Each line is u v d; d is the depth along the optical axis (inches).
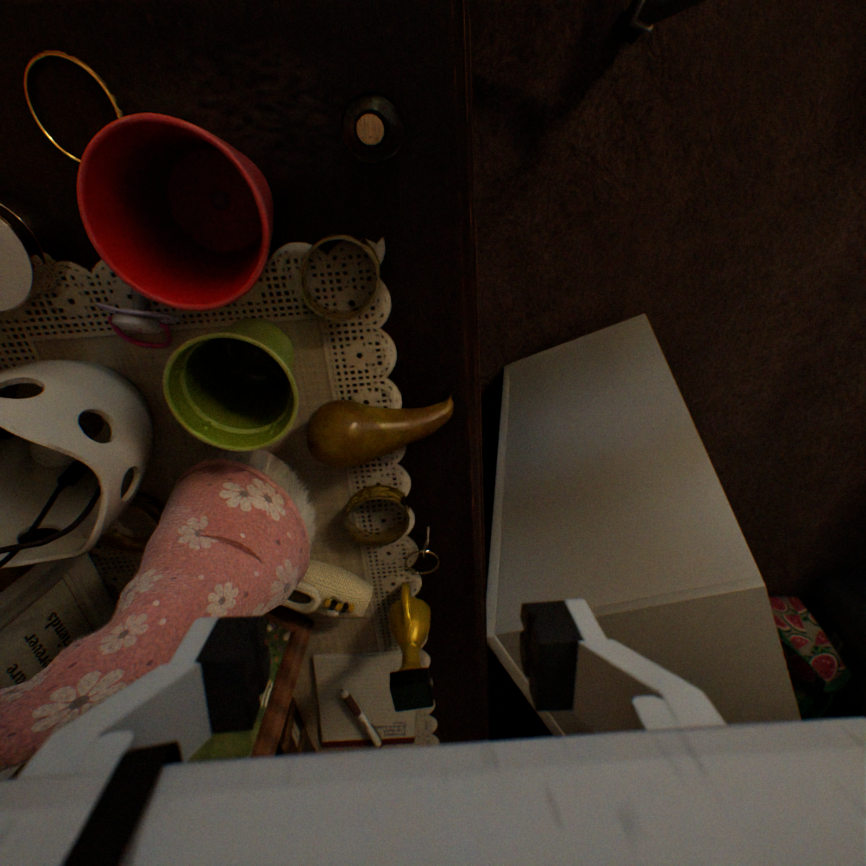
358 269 16.86
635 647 26.96
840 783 2.71
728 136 43.85
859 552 69.18
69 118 14.44
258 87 14.38
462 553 23.10
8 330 16.99
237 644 4.31
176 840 2.46
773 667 26.44
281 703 20.98
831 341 53.80
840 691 66.50
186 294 13.67
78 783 2.77
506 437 42.18
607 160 44.04
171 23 13.62
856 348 54.42
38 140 14.63
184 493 16.64
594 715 4.28
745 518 64.75
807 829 2.50
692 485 29.57
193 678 4.05
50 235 15.20
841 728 3.06
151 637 12.50
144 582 13.76
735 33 40.48
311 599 21.52
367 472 20.67
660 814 2.55
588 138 43.13
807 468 61.65
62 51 13.75
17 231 14.04
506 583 30.28
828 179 46.13
